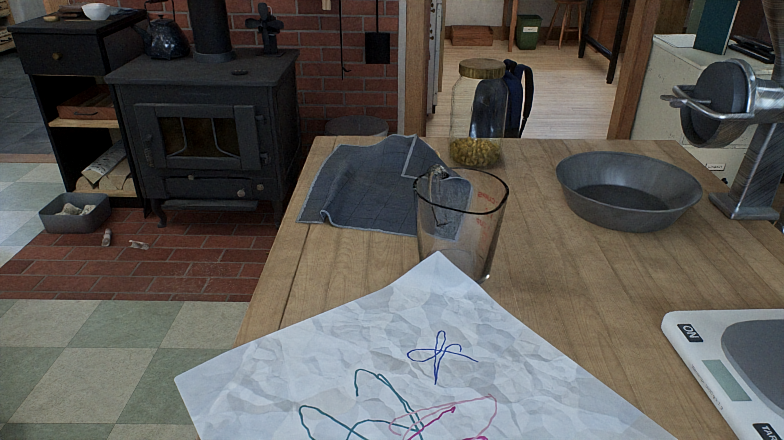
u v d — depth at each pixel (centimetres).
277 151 232.7
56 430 157.6
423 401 50.8
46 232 250.2
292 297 64.0
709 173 94.7
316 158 98.8
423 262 64.5
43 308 203.9
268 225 257.0
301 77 285.1
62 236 247.0
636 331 59.6
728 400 49.0
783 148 77.1
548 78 477.5
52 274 222.5
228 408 50.0
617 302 63.9
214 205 237.8
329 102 291.0
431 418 49.2
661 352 56.9
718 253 73.1
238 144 229.5
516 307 62.8
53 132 253.2
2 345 187.2
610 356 56.2
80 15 248.3
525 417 49.4
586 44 587.8
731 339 54.3
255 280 219.6
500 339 58.1
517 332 59.1
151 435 156.1
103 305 205.5
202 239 245.9
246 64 236.5
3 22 526.2
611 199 85.8
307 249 72.9
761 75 233.3
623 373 54.2
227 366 54.4
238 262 230.8
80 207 265.3
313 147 103.3
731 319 58.4
